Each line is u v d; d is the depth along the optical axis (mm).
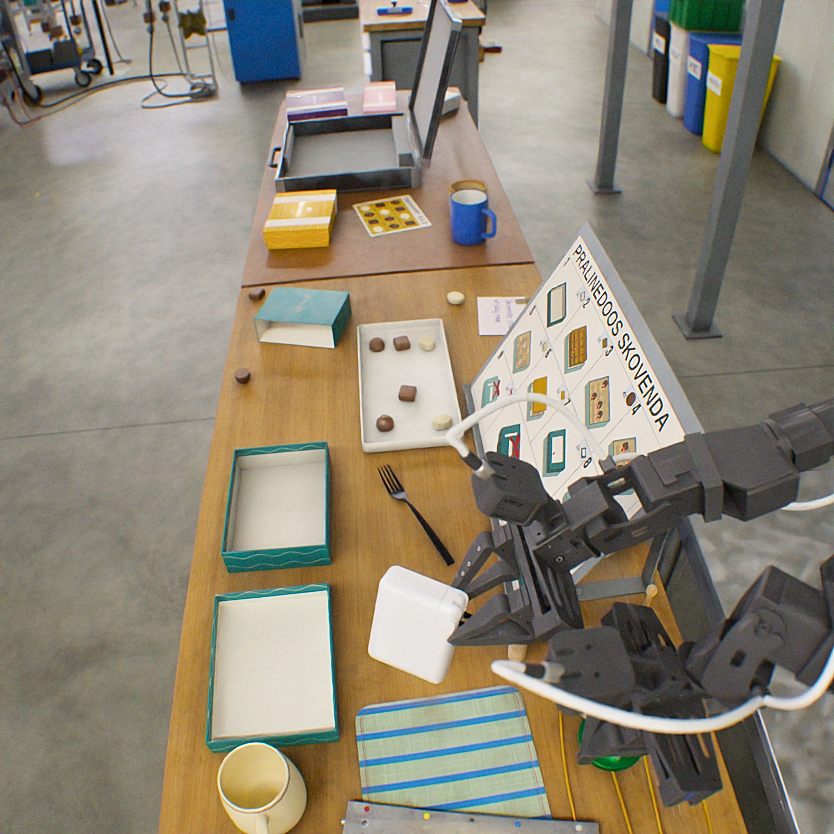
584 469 790
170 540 2069
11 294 3175
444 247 1470
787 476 488
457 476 1001
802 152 3728
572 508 538
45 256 3432
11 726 1628
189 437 2393
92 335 2873
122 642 1815
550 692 367
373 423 1082
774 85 3891
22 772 1540
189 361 2705
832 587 409
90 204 3863
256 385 1163
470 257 1436
